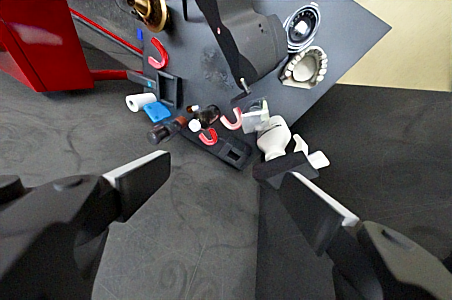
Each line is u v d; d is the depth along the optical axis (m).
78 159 0.229
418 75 0.470
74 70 0.295
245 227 0.289
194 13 0.207
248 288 0.207
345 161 0.196
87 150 0.248
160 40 0.253
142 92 0.511
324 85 0.204
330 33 0.167
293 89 0.224
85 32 0.707
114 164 0.255
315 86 0.209
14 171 0.176
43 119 0.249
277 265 0.200
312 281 0.147
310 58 0.179
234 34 0.135
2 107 0.228
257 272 0.227
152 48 0.269
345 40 0.166
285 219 0.242
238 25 0.135
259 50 0.149
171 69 0.283
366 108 0.213
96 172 0.228
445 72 0.441
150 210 0.226
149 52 0.277
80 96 0.341
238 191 0.362
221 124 0.327
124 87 0.477
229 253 0.234
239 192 0.360
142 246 0.186
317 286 0.140
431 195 0.105
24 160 0.190
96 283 0.143
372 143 0.173
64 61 0.271
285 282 0.174
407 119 0.150
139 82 0.313
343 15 0.153
